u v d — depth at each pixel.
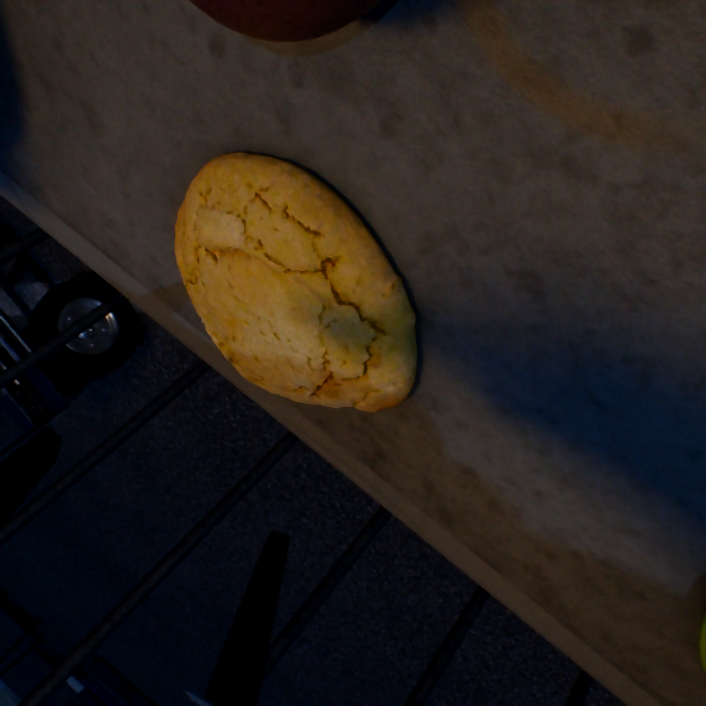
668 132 0.129
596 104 0.133
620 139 0.134
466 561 0.251
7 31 0.224
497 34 0.136
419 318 0.193
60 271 2.023
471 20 0.137
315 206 0.179
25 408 2.021
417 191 0.169
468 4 0.136
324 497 1.904
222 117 0.192
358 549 0.689
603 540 0.203
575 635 0.238
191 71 0.188
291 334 0.200
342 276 0.183
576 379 0.174
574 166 0.143
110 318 1.858
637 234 0.143
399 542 1.814
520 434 0.197
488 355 0.186
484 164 0.154
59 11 0.205
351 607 2.219
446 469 0.226
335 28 0.120
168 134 0.209
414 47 0.148
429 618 1.962
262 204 0.185
